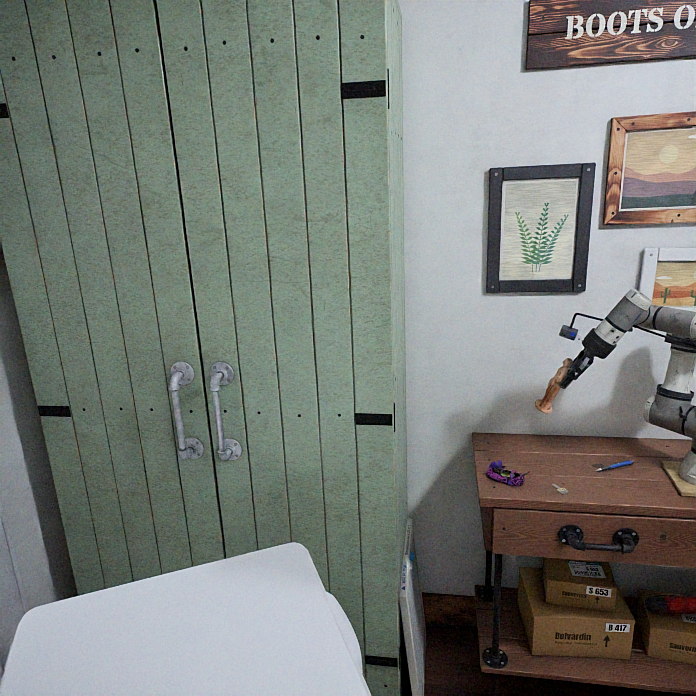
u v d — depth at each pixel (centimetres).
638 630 188.5
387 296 136.1
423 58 163.8
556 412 189.1
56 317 151.6
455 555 211.4
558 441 186.5
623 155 161.7
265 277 139.4
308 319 140.9
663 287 171.5
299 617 109.9
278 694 94.0
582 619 174.7
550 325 180.8
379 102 123.6
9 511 165.5
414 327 187.8
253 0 121.5
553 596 179.4
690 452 159.0
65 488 168.1
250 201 134.3
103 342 151.7
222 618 110.5
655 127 158.4
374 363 141.7
